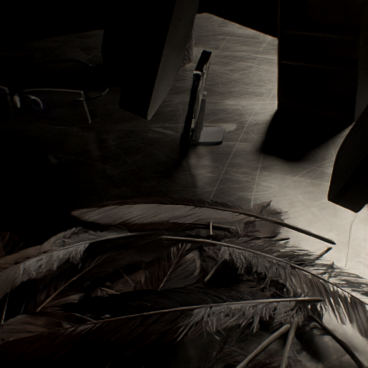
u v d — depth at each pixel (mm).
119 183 286
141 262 222
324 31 332
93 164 310
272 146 315
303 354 171
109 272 217
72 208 266
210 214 222
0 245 240
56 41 616
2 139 355
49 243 218
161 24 88
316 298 168
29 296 207
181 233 239
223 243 206
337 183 106
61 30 2140
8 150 337
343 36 318
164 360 173
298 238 229
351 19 332
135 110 104
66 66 512
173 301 168
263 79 432
